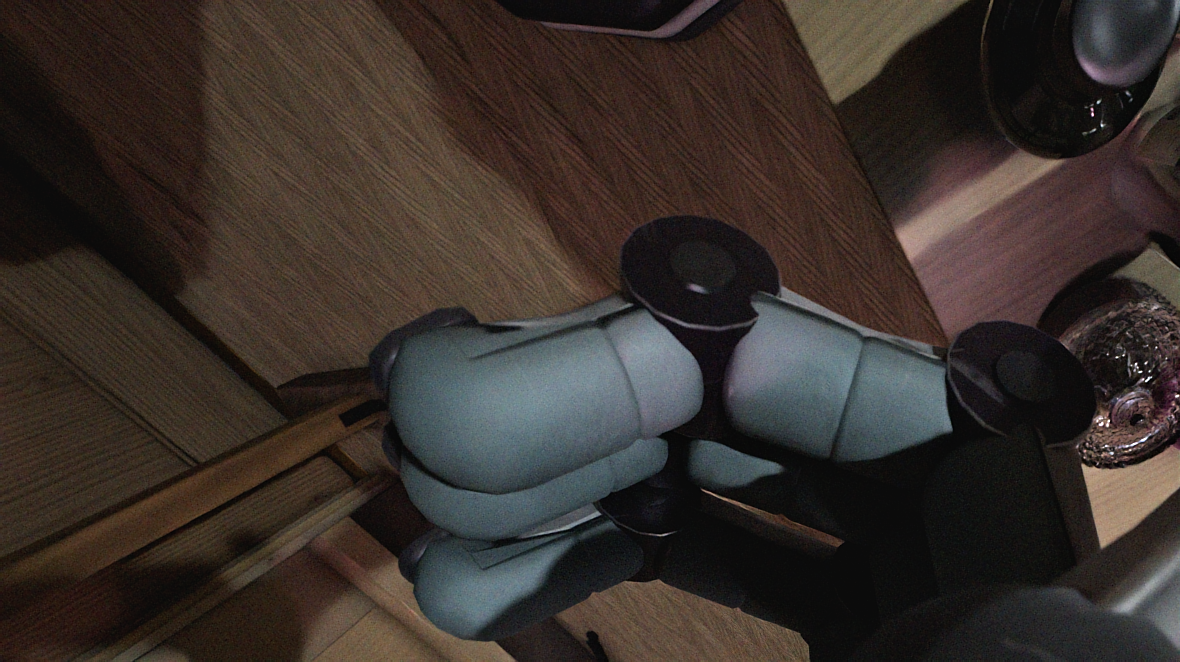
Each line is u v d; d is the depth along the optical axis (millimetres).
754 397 61
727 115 1004
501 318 1238
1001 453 58
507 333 52
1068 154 279
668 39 884
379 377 53
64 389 1131
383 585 1342
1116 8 181
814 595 92
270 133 1085
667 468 80
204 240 1206
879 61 414
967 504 59
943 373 61
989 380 61
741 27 938
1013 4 246
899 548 79
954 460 61
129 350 1219
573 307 1211
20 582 780
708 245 59
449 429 51
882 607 81
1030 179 444
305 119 1067
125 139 1114
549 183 1088
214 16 995
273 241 1194
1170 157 325
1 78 1077
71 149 1133
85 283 1197
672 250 58
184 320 1305
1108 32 184
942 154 441
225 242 1204
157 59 1037
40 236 1165
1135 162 384
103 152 1130
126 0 994
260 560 1217
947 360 61
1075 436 61
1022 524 56
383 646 1355
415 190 1116
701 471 78
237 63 1029
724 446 75
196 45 1020
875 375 60
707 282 58
